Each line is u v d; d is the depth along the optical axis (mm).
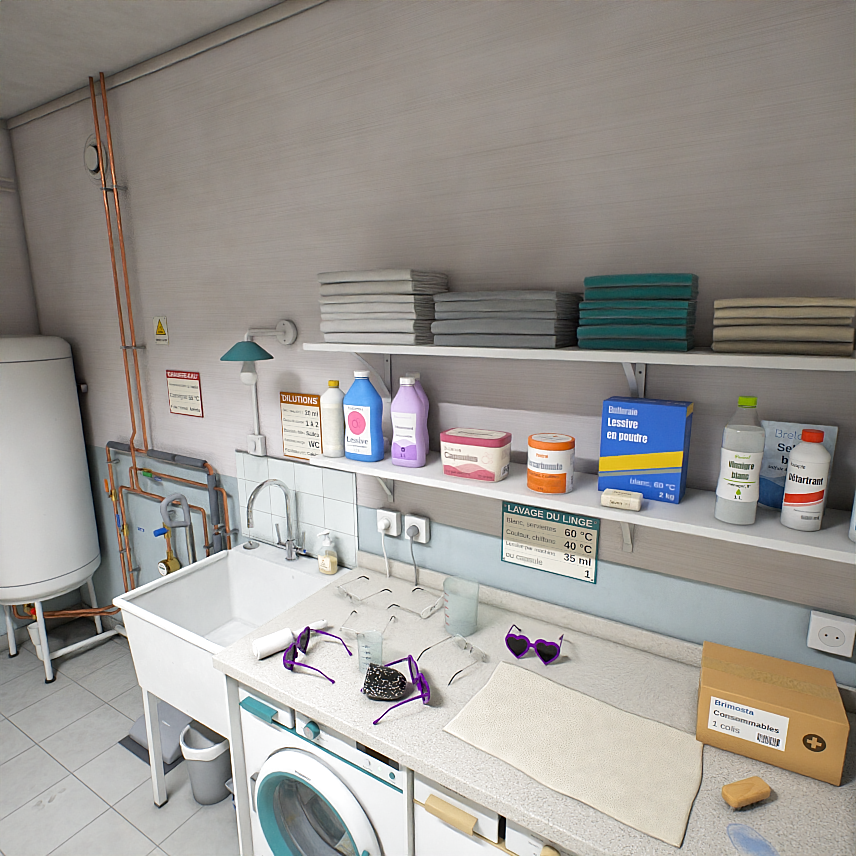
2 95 2501
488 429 1669
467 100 1517
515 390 1598
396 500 1912
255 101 1922
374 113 1679
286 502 2120
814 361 986
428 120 1589
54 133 2622
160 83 2164
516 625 1649
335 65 1722
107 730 2456
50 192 2736
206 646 1611
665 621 1488
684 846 963
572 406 1517
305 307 1973
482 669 1447
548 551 1631
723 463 1149
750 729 1138
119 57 2143
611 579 1547
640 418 1284
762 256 1223
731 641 1407
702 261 1287
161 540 2776
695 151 1255
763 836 980
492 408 1649
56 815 2040
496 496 1385
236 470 2353
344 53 1697
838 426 1206
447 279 1650
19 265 2936
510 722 1253
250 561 2219
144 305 2489
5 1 1757
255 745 1594
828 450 1170
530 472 1372
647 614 1511
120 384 2715
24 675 2838
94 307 2713
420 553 1898
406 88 1608
